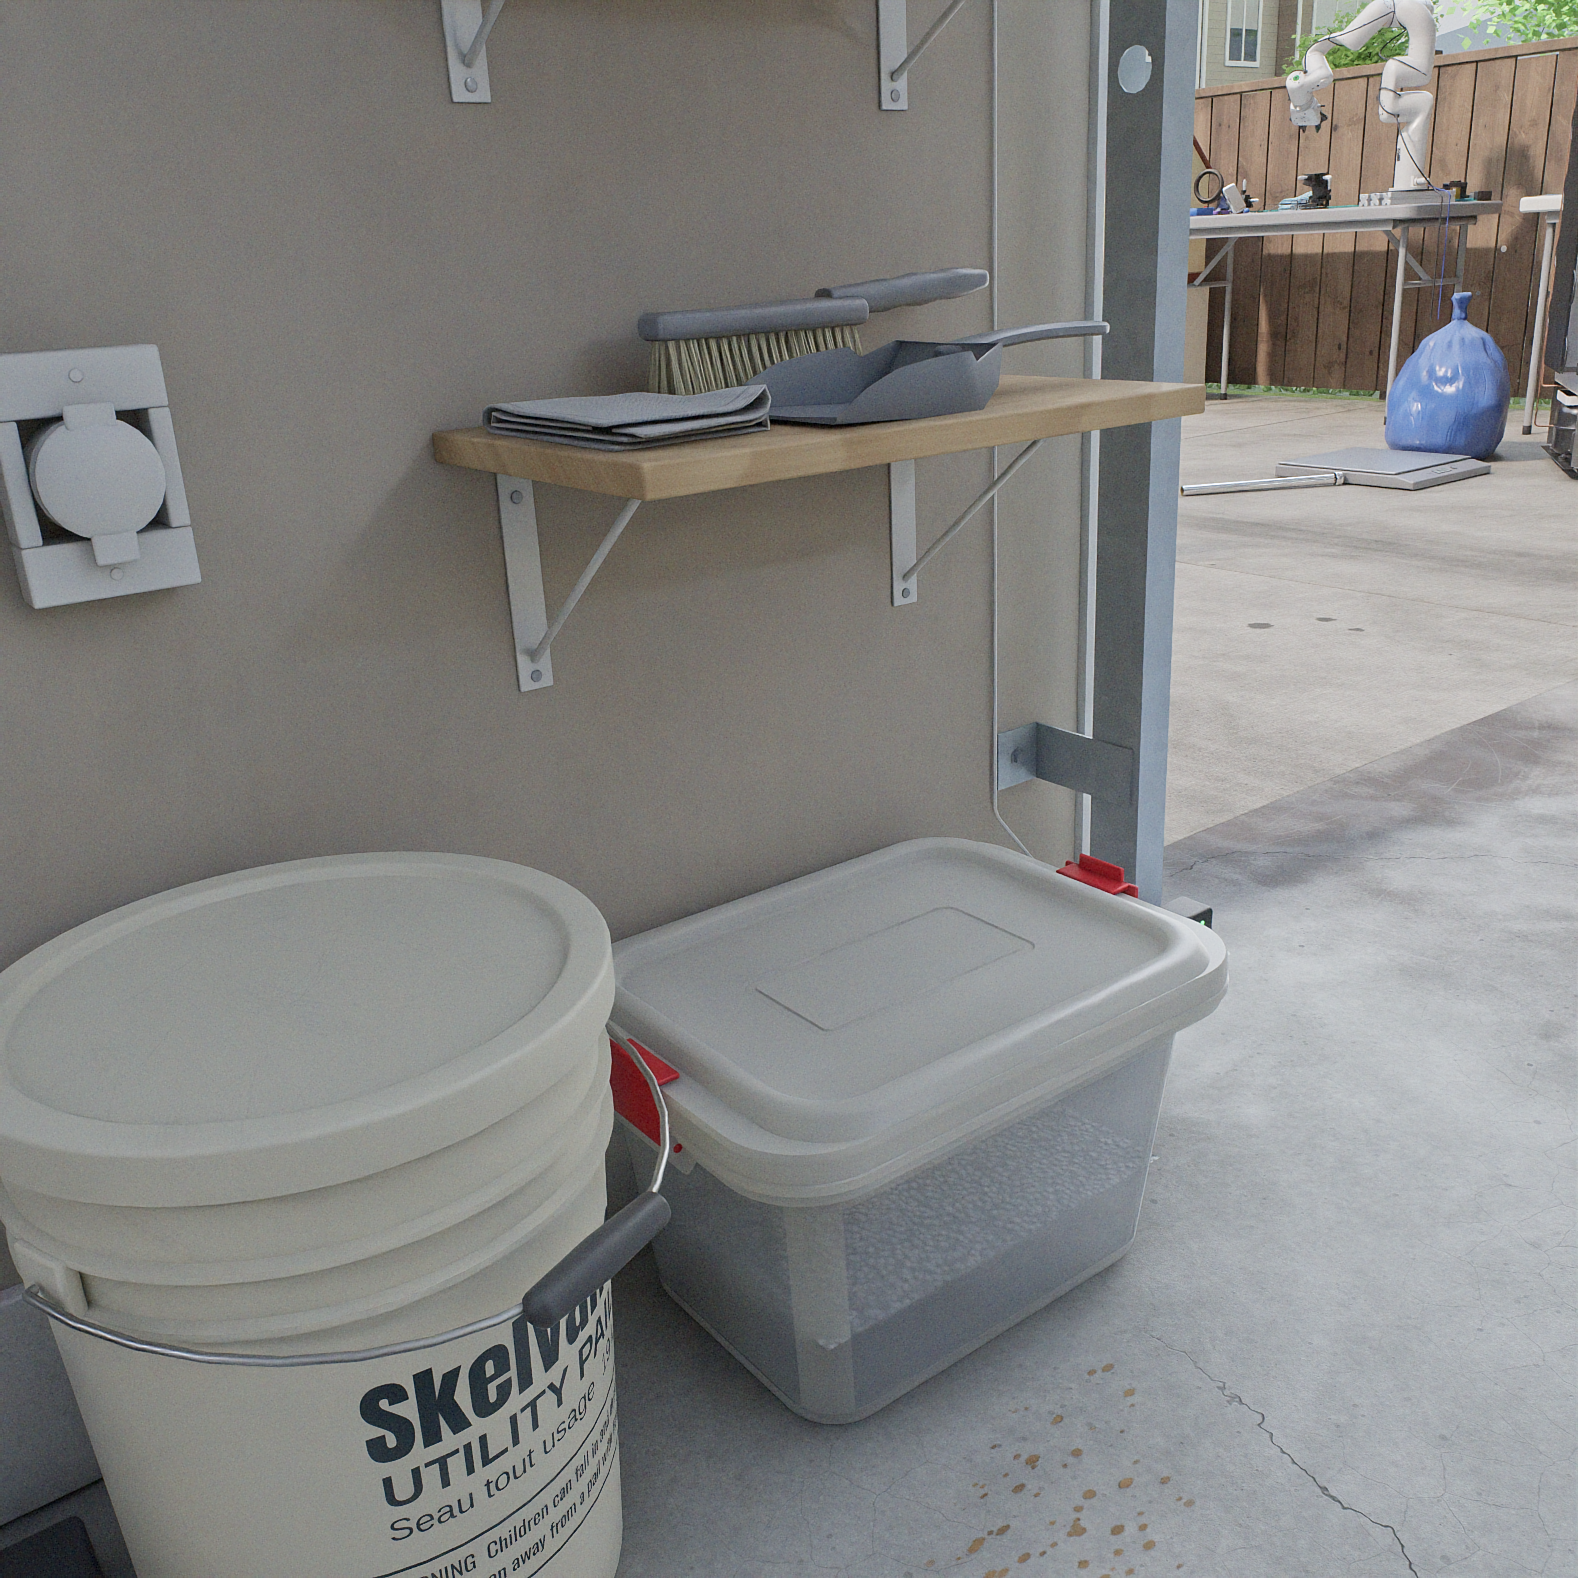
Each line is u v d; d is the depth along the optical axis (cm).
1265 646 258.4
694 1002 95.3
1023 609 122.7
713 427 77.9
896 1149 81.1
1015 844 129.4
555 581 95.5
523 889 79.7
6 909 80.1
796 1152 79.0
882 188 103.5
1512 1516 83.3
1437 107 554.4
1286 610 281.8
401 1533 67.5
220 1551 67.0
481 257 87.2
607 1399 78.3
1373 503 384.4
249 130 77.9
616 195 91.5
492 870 82.0
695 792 106.6
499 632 94.0
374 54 80.8
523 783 97.8
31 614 77.3
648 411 80.0
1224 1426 90.6
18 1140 58.7
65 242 74.0
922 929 104.0
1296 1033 134.2
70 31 72.0
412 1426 65.7
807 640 109.5
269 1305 61.2
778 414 83.5
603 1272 64.1
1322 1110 122.4
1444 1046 130.9
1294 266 617.3
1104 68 112.2
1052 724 128.5
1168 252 106.2
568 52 87.4
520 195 87.7
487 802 96.5
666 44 91.0
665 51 91.1
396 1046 65.2
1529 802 184.2
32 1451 87.1
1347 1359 95.4
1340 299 604.5
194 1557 67.7
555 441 79.4
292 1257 60.4
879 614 113.2
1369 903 159.1
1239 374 651.2
